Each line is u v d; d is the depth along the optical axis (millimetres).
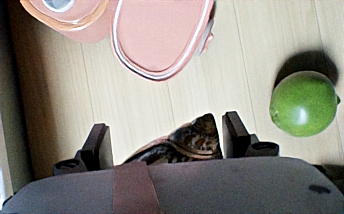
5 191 342
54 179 142
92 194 123
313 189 121
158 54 456
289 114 452
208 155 199
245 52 508
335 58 505
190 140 199
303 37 507
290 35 507
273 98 468
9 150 464
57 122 512
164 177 130
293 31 507
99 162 182
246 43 508
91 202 117
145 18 442
